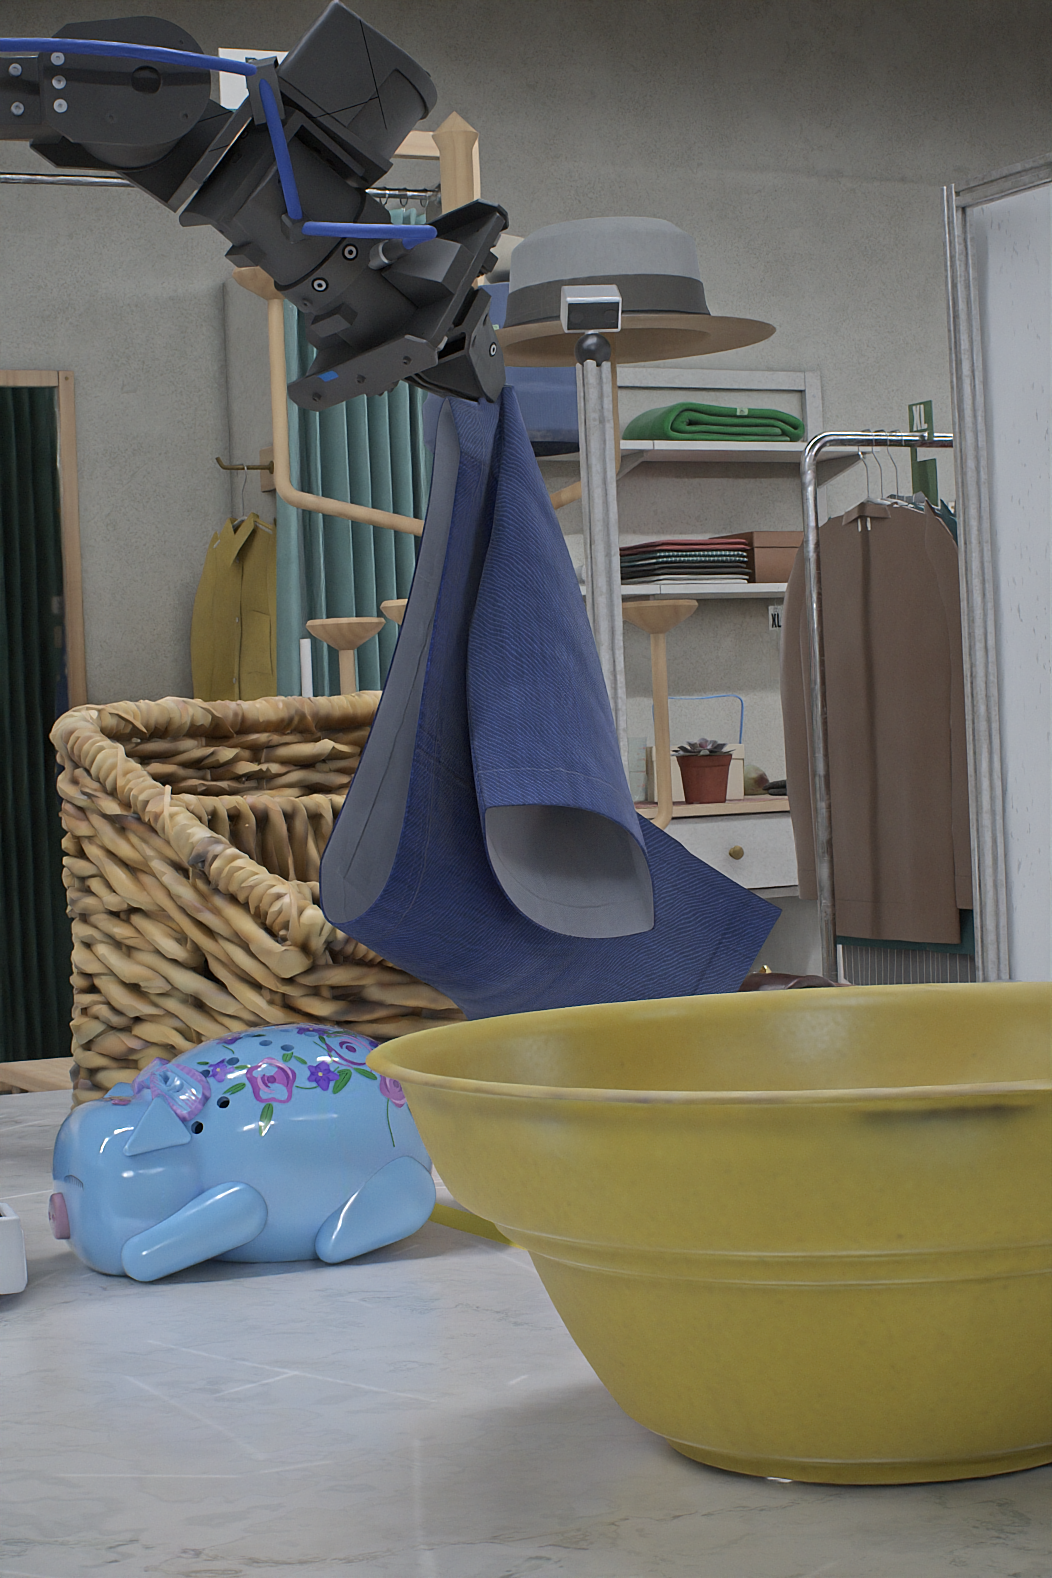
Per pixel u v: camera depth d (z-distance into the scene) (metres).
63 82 1.269
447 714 1.343
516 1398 0.984
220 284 6.132
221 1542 0.813
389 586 5.047
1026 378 2.293
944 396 6.976
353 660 2.972
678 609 2.866
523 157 6.462
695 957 1.469
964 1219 0.765
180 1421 0.967
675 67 6.642
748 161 6.730
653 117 6.615
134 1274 1.224
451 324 1.312
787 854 5.950
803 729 4.771
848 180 6.856
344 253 1.314
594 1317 0.852
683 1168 0.775
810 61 6.811
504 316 2.945
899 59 6.927
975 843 2.325
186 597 6.094
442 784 1.330
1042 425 2.281
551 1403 0.974
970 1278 0.786
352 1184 1.256
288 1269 1.252
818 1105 0.754
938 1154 0.757
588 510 2.129
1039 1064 1.026
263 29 6.178
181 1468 0.902
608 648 2.122
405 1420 0.957
